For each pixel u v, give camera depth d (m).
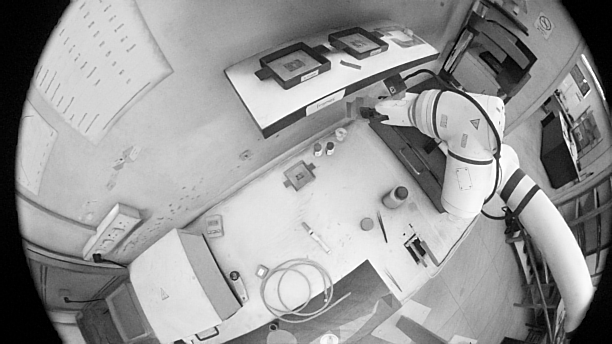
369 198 0.648
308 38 0.304
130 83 0.162
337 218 0.624
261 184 0.664
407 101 0.357
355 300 0.525
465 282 1.148
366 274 0.556
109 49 0.093
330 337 0.464
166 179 0.376
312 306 0.519
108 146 0.193
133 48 0.127
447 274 1.192
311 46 0.293
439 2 0.348
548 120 1.709
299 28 0.287
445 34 0.545
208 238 0.591
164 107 0.246
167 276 0.379
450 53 0.617
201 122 0.334
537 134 1.833
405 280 0.545
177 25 0.153
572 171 0.868
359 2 0.283
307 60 0.271
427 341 0.662
